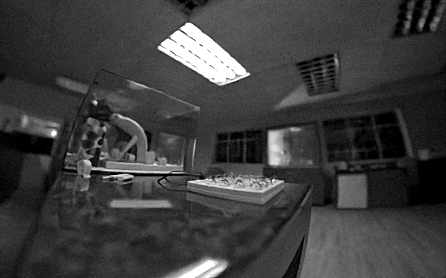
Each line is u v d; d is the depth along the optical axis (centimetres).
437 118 134.1
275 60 162.5
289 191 32.1
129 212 14.2
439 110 132.4
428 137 141.9
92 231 8.0
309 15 91.7
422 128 152.5
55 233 5.8
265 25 111.4
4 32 59.0
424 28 59.3
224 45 143.0
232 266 6.5
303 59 153.7
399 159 147.7
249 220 15.0
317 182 222.4
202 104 314.8
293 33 116.6
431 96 145.0
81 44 120.1
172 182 42.0
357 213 146.9
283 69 179.2
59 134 202.3
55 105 228.1
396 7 53.6
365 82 177.0
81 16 82.7
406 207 115.6
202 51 162.8
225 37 130.9
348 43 113.5
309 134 295.1
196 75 204.7
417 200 113.5
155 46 142.0
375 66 136.7
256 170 346.3
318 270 56.7
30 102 183.8
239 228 12.7
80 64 157.1
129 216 13.0
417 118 161.7
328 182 241.2
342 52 129.1
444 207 71.1
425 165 122.4
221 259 7.2
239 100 287.6
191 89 248.4
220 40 135.5
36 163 154.9
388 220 100.7
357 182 175.5
